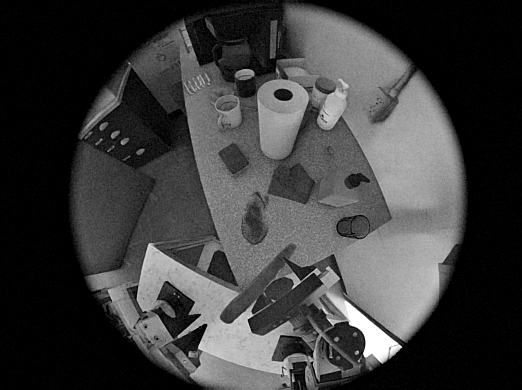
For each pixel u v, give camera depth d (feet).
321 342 0.518
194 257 4.234
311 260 1.480
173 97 3.635
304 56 1.795
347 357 0.357
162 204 4.496
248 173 1.628
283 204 1.576
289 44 1.911
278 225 1.538
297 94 0.951
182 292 1.550
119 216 3.490
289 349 1.313
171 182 4.630
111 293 0.318
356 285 3.066
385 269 1.893
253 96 1.823
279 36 1.297
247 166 1.577
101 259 3.007
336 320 1.511
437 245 0.927
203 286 1.577
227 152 1.556
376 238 1.995
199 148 1.676
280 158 1.632
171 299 1.392
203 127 1.728
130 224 4.083
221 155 1.549
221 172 1.626
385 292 1.952
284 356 1.240
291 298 0.616
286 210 1.566
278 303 0.625
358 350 0.405
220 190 1.591
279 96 1.038
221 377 3.335
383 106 0.997
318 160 1.668
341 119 1.785
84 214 2.191
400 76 0.758
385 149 1.350
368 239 2.217
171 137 4.935
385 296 1.959
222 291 1.574
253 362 1.378
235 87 1.857
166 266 1.602
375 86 1.074
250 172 1.630
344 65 1.268
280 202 1.579
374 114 1.138
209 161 1.647
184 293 1.549
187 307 1.472
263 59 1.636
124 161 3.717
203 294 1.558
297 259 1.481
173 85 3.676
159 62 2.728
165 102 4.223
